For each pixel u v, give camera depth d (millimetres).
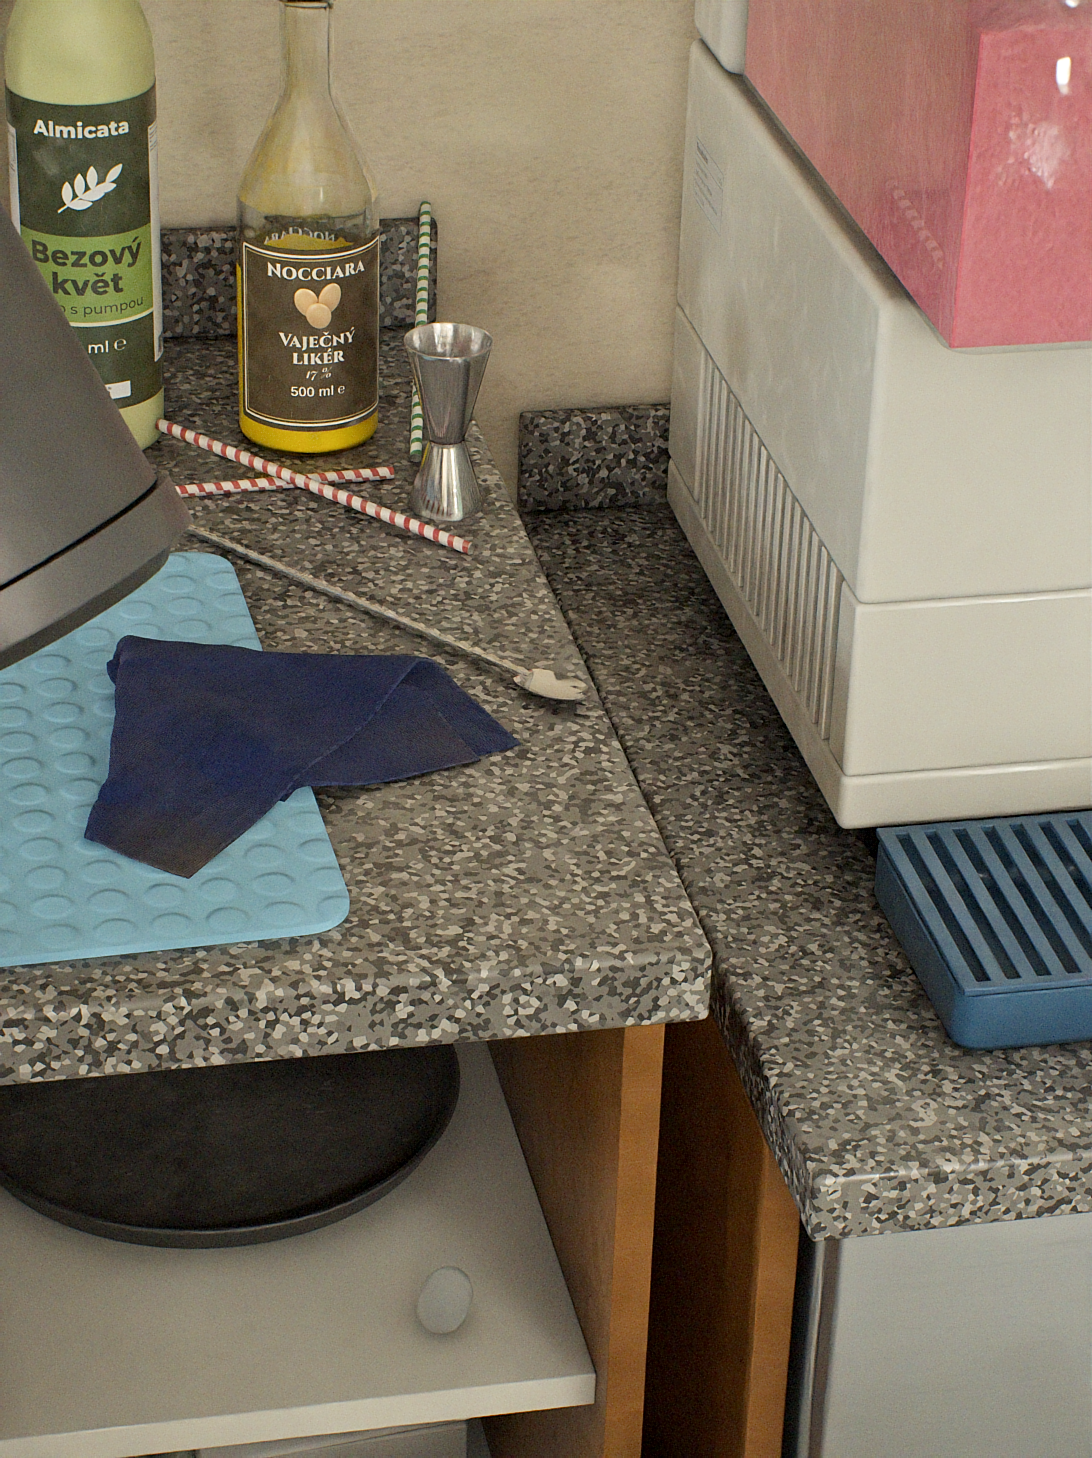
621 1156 1531
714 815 1723
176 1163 1741
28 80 1676
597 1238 1591
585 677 1592
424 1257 1688
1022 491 1579
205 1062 1376
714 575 1854
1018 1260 1572
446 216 1921
